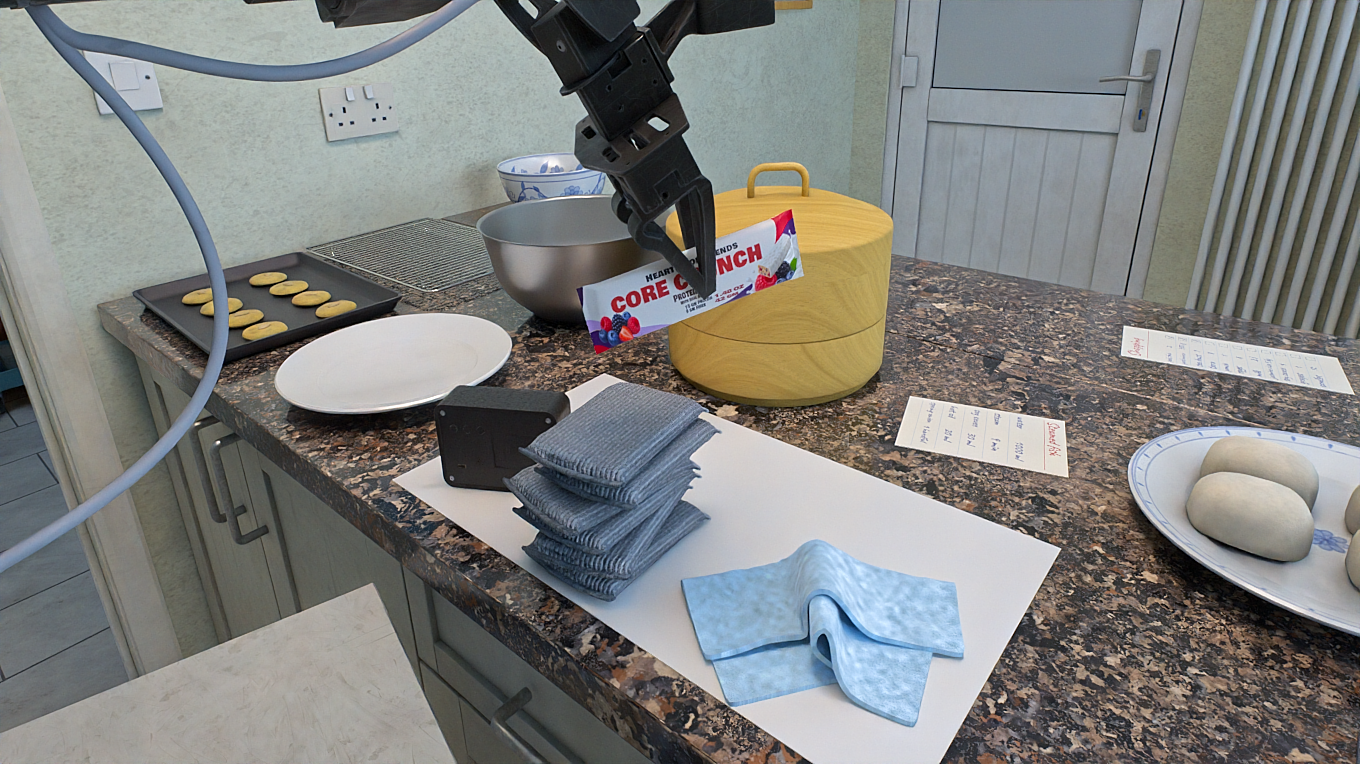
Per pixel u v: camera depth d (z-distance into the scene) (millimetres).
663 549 577
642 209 402
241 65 330
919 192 2802
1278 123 1998
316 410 768
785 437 741
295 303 1115
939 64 2643
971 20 2535
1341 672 466
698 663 488
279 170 1348
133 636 1325
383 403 815
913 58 2667
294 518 929
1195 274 2214
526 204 1126
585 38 415
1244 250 2121
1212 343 903
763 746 433
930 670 477
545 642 517
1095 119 2362
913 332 964
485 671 684
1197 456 652
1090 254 2494
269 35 1289
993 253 2701
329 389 851
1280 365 845
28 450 2731
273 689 565
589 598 546
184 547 1363
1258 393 790
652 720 456
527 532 617
